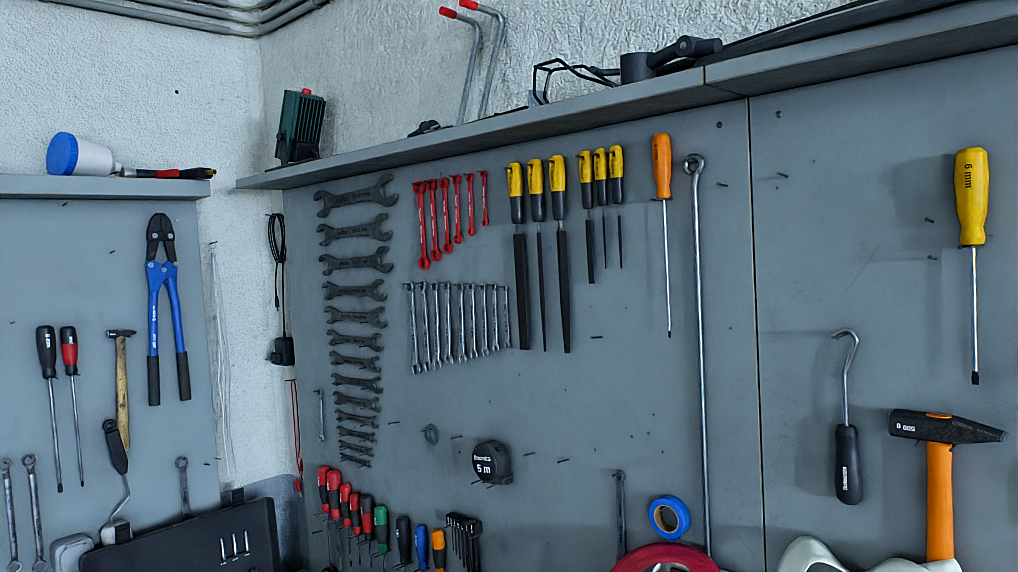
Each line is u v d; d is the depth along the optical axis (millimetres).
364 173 1482
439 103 1340
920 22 646
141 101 1620
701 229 946
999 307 720
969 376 743
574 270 1105
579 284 1100
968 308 739
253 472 1818
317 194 1592
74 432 1489
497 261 1223
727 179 914
